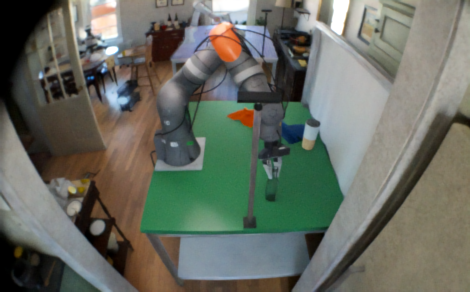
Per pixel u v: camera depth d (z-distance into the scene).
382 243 0.616
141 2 3.652
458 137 0.346
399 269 0.524
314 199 1.287
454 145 0.359
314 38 1.522
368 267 0.680
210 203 1.213
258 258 1.713
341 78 1.279
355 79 1.119
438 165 0.408
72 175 2.321
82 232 1.095
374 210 0.668
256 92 0.671
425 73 0.400
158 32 3.880
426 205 0.446
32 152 2.492
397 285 0.521
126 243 1.740
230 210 1.196
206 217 1.155
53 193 1.113
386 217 0.700
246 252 1.737
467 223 0.322
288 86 2.786
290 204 1.253
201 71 1.014
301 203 1.263
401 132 0.514
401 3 0.796
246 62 0.954
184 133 1.246
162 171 1.327
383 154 0.599
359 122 1.128
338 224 0.898
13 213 0.572
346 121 1.258
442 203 0.395
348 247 0.840
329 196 1.310
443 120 0.435
